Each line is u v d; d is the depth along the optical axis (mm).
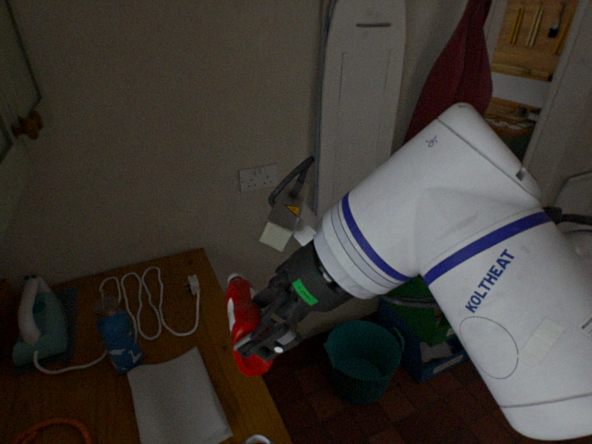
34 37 813
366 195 294
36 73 790
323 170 1301
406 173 269
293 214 319
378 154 1360
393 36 1145
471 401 1717
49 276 1120
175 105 1026
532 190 238
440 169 251
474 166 237
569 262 219
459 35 1168
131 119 994
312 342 1911
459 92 1261
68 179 1002
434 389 1776
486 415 1656
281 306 378
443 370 1837
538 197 244
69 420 738
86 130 959
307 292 348
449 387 1783
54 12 806
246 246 1399
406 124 1430
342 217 308
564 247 226
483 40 1200
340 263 307
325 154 1269
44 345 846
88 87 911
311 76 1158
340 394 1725
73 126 941
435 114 1281
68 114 922
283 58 1090
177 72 984
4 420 748
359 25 1059
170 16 909
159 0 881
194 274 1089
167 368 846
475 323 236
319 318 1837
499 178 233
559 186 2210
